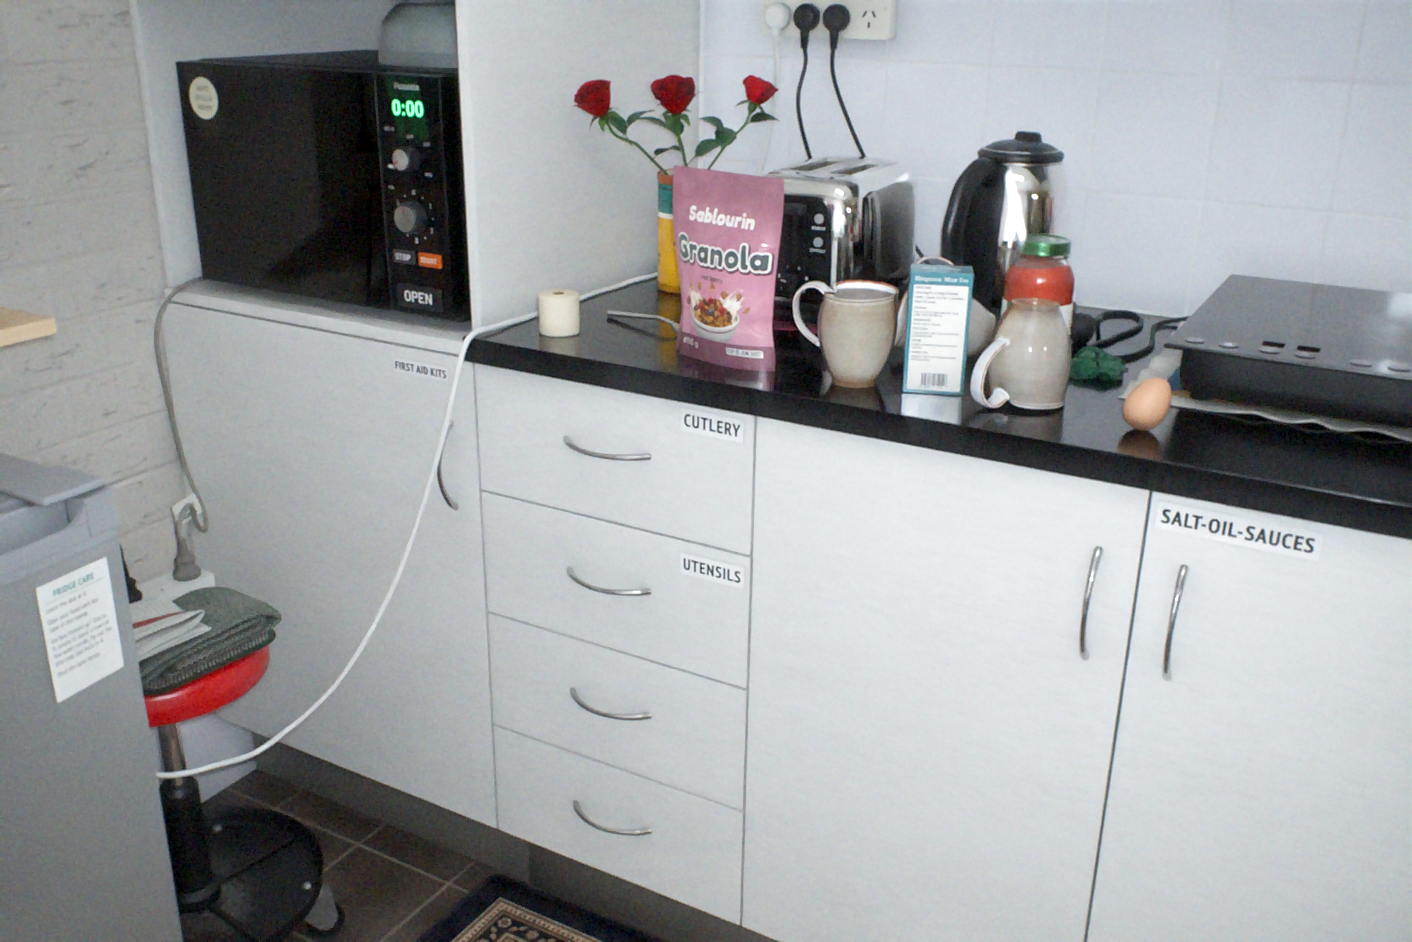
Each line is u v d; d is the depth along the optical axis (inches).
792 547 58.66
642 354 61.08
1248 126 64.46
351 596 75.15
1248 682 49.92
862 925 63.30
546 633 68.12
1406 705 47.22
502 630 69.71
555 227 68.87
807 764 61.99
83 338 72.73
